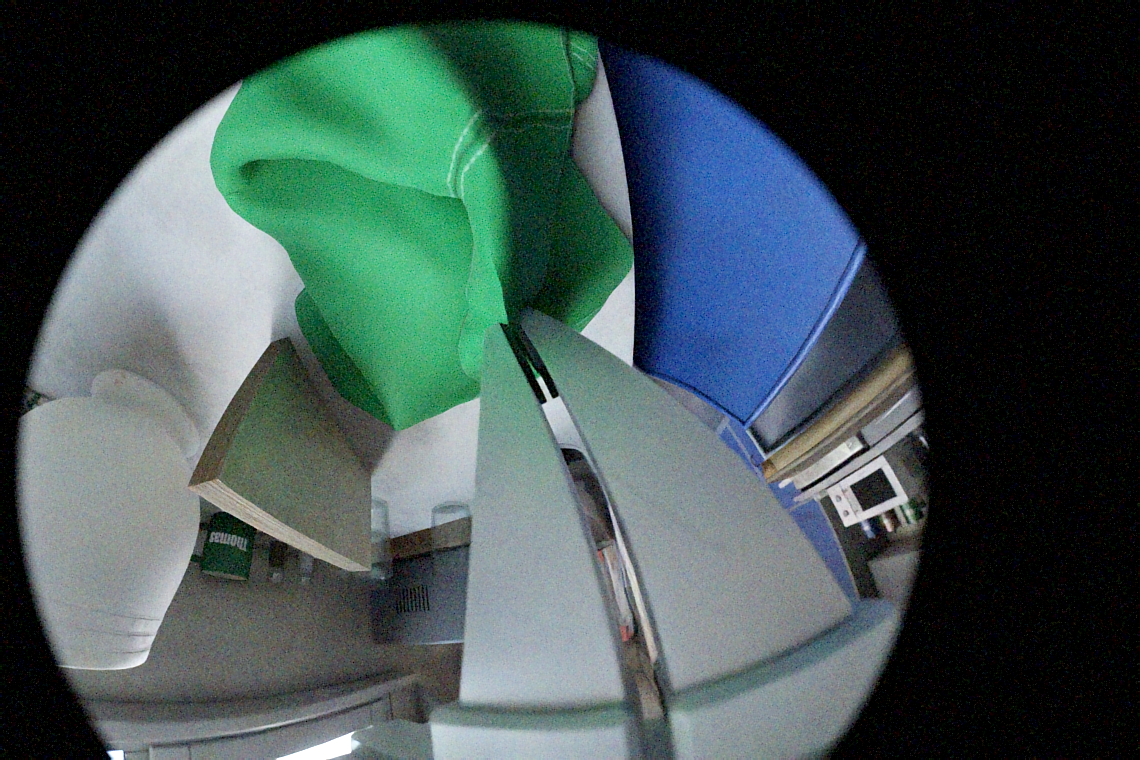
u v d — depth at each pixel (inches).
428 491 12.71
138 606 2.78
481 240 2.01
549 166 2.14
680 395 49.97
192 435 5.98
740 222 3.04
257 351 4.80
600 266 3.58
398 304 3.80
